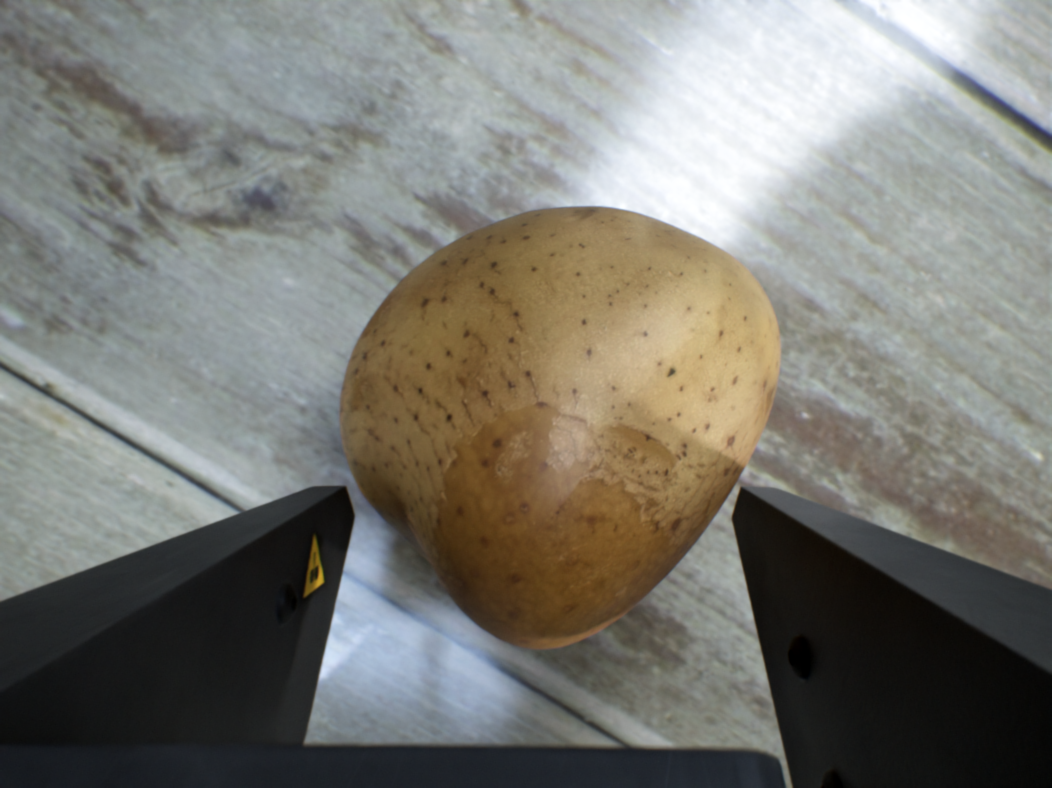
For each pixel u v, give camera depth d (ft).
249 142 0.553
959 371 0.585
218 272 0.558
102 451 0.563
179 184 0.553
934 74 0.570
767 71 0.565
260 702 0.329
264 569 0.333
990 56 0.571
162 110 0.549
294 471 0.569
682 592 0.588
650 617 0.588
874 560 0.288
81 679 0.203
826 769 0.326
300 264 0.560
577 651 0.587
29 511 0.563
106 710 0.214
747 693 0.595
